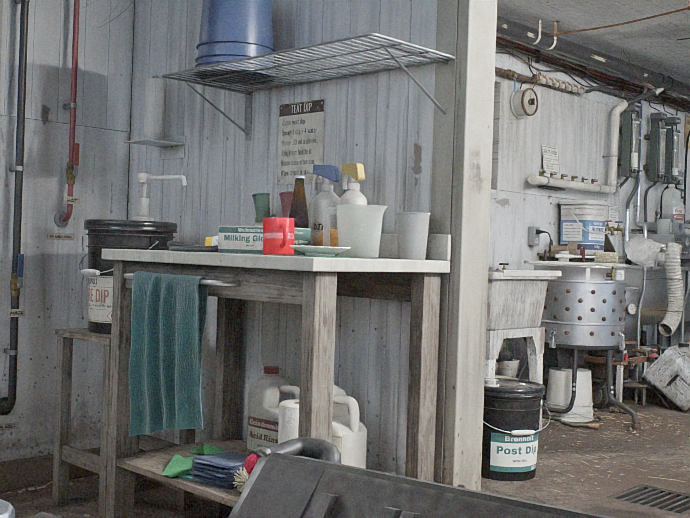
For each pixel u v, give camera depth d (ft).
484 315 8.048
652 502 10.858
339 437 7.842
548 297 16.157
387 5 8.464
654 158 21.650
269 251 7.420
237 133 10.005
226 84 9.501
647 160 22.124
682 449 13.951
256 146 9.771
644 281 18.230
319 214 8.436
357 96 8.714
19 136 10.250
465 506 2.789
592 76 19.870
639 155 21.414
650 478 12.023
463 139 7.787
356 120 8.717
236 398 9.735
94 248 9.560
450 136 7.879
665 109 22.777
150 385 7.853
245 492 3.188
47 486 10.648
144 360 7.918
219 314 9.661
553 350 16.093
